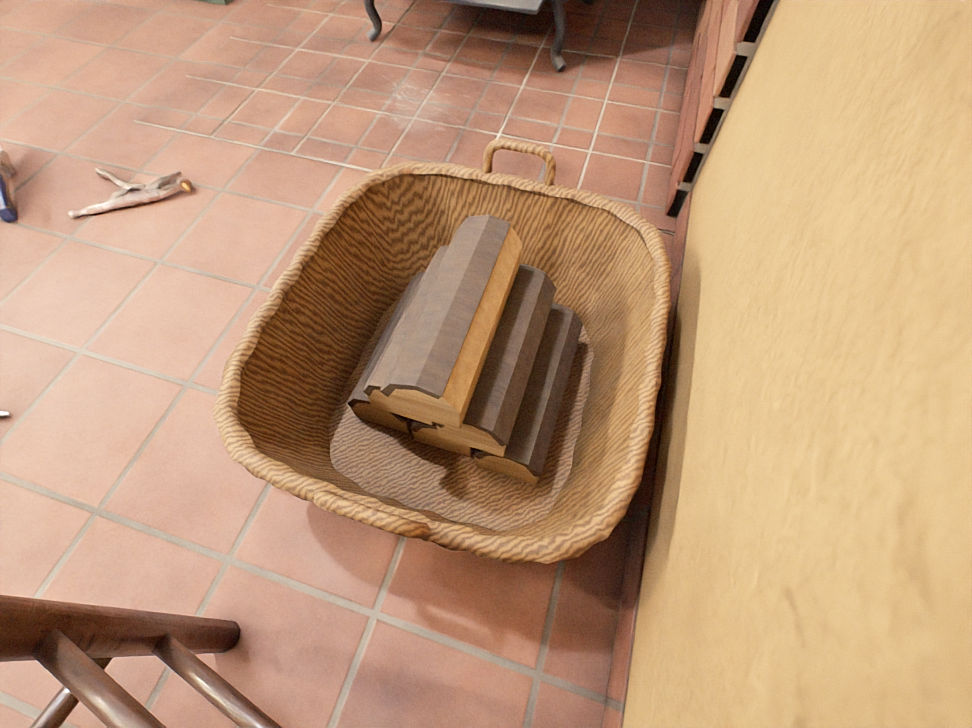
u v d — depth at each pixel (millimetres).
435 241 776
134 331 779
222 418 481
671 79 1141
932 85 245
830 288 292
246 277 837
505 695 525
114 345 765
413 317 596
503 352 566
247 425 511
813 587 233
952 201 209
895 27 298
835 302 282
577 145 1013
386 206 713
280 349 582
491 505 623
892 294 233
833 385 261
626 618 524
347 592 579
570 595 575
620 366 624
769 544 283
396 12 1321
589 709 518
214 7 1355
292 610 569
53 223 910
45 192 955
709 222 652
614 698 490
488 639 552
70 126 1069
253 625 561
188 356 754
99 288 826
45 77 1173
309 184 963
